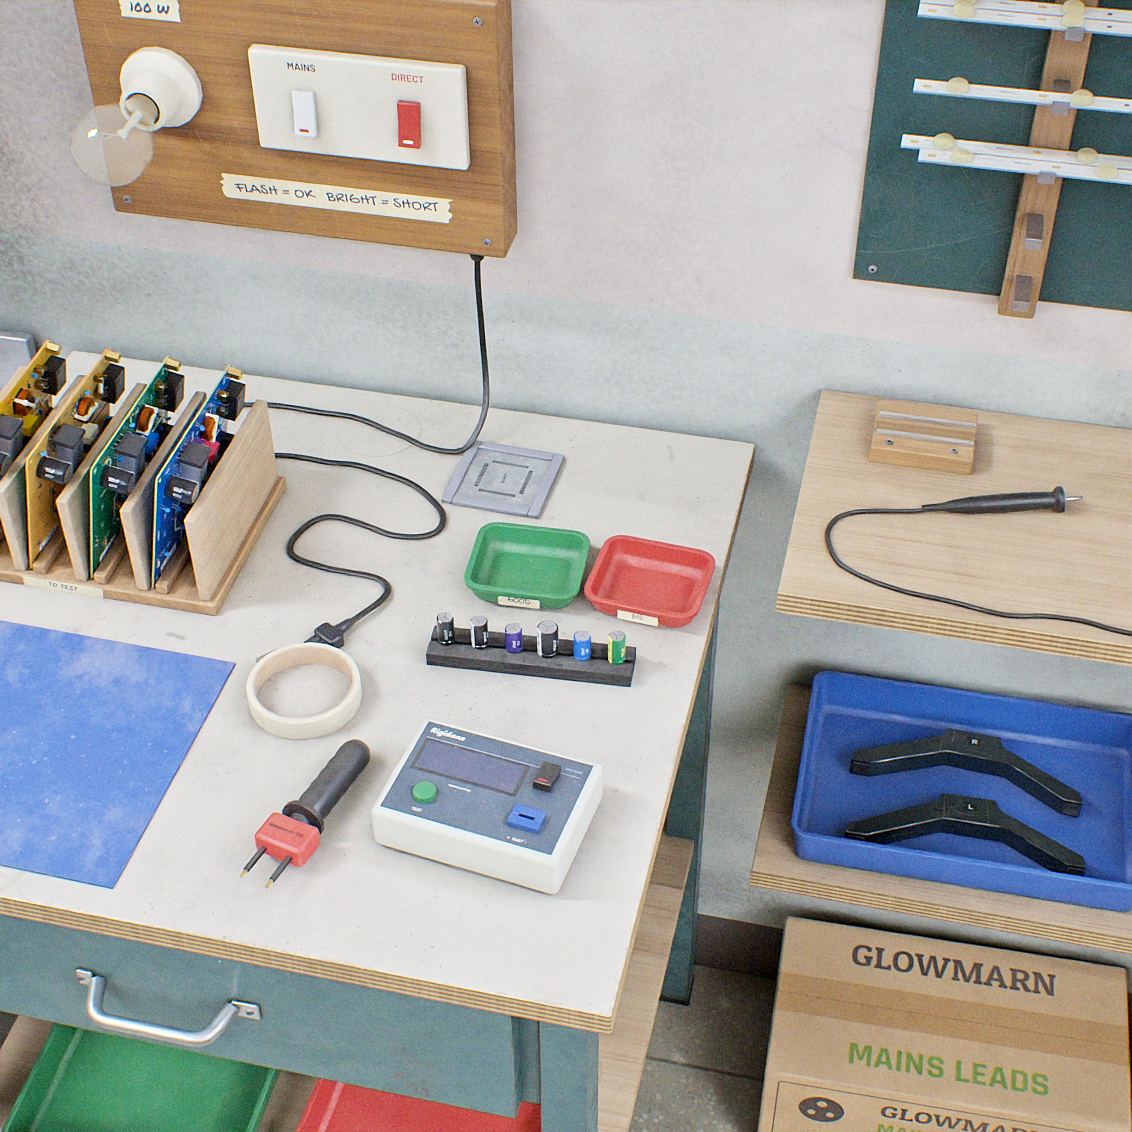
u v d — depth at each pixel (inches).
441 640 53.63
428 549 57.75
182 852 48.71
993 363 57.85
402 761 48.99
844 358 59.06
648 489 59.86
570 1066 48.52
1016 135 52.23
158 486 52.83
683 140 55.13
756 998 81.89
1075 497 54.94
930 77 51.67
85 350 66.68
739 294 58.36
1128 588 52.62
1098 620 51.64
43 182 61.94
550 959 46.01
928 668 67.41
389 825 47.81
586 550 56.34
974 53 50.89
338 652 53.32
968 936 77.31
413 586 56.47
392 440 61.96
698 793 71.77
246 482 56.90
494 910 47.17
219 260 62.41
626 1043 66.69
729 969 82.92
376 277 61.32
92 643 54.62
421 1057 49.02
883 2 50.77
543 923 46.85
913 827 63.05
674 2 52.22
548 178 57.14
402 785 48.33
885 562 53.57
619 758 51.05
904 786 65.44
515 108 55.75
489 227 56.72
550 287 59.91
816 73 52.66
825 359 59.26
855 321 58.01
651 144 55.48
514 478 60.21
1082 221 53.55
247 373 65.57
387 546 57.88
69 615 55.65
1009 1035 72.64
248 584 56.62
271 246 61.49
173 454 53.37
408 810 47.68
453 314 61.60
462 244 57.39
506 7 52.71
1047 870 62.54
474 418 62.83
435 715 52.36
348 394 63.94
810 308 58.08
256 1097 65.10
